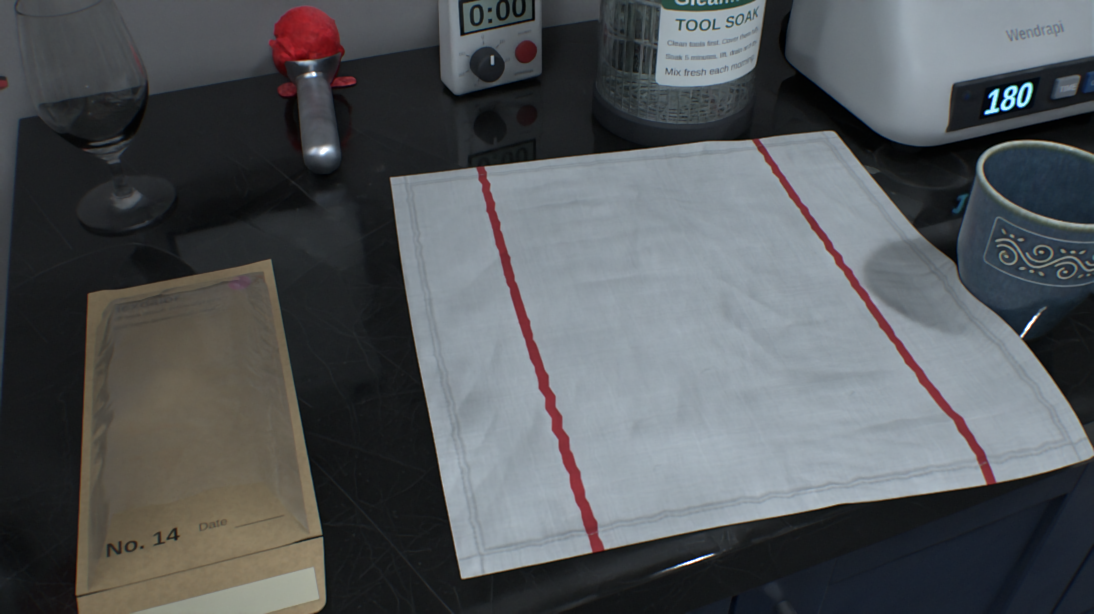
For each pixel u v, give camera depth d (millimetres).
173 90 726
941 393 474
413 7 757
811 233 574
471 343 500
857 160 637
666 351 496
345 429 457
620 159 637
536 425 458
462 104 694
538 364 489
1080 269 456
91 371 483
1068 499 564
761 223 582
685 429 455
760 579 433
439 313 518
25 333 506
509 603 386
